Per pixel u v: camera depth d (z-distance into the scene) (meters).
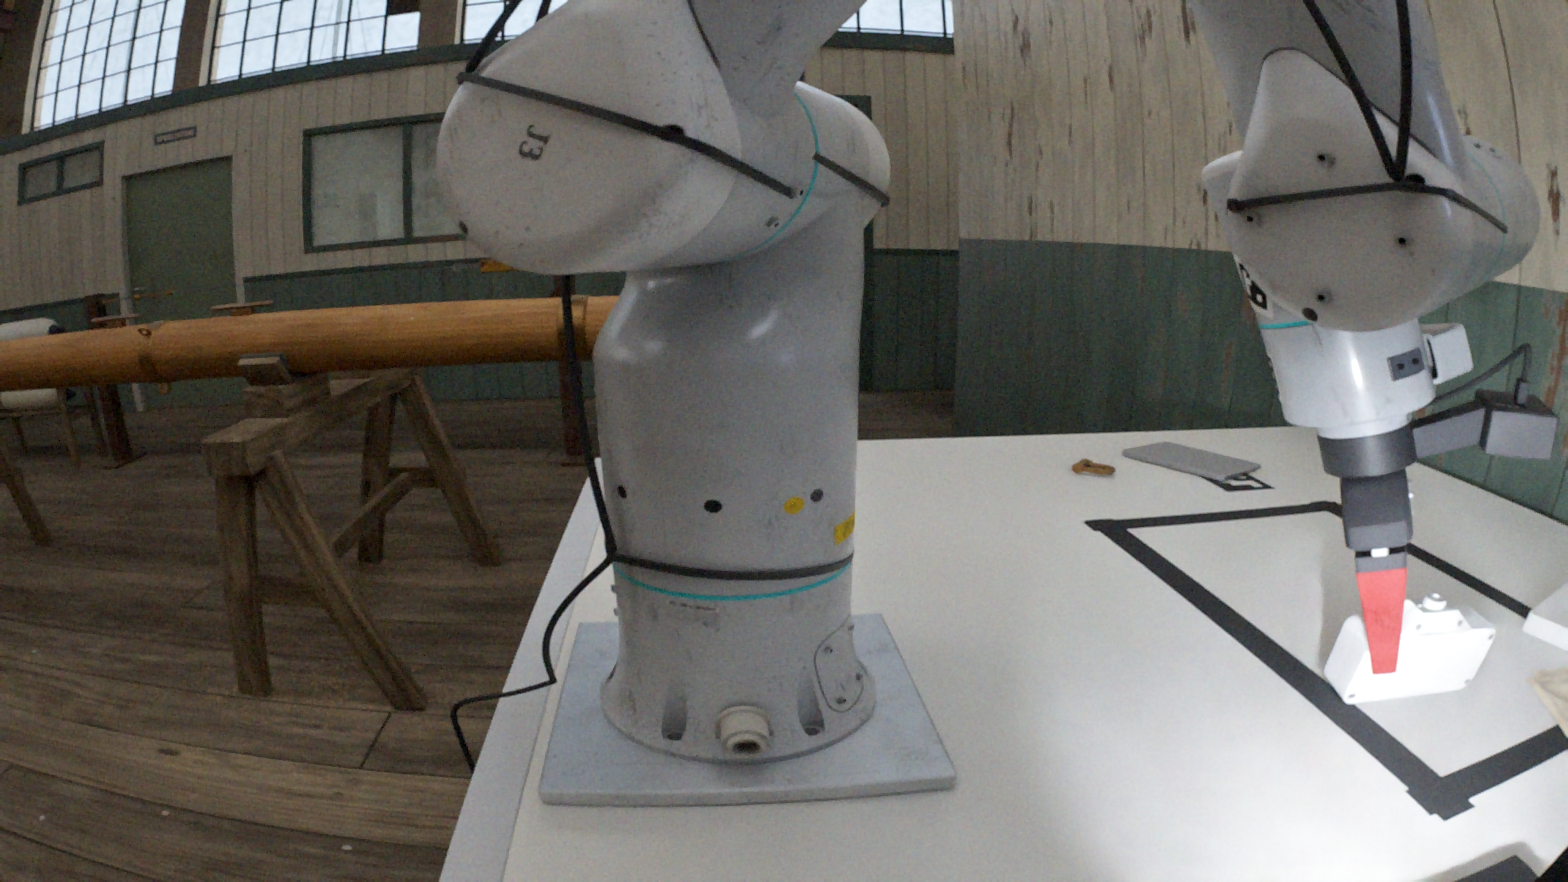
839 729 0.415
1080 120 2.083
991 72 2.708
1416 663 0.391
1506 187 0.236
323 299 4.367
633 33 0.234
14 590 1.751
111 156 3.887
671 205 0.255
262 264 4.267
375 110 4.031
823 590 0.397
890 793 0.378
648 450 0.362
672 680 0.402
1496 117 0.713
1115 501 0.845
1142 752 0.397
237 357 1.350
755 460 0.357
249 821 1.025
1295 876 0.264
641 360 0.351
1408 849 0.257
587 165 0.255
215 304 4.368
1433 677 0.392
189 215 4.157
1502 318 0.799
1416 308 0.219
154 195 4.078
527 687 0.456
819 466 0.373
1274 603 0.570
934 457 1.034
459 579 2.148
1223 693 0.449
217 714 1.345
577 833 0.344
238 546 1.322
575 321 1.389
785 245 0.354
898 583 0.657
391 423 2.114
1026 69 2.387
